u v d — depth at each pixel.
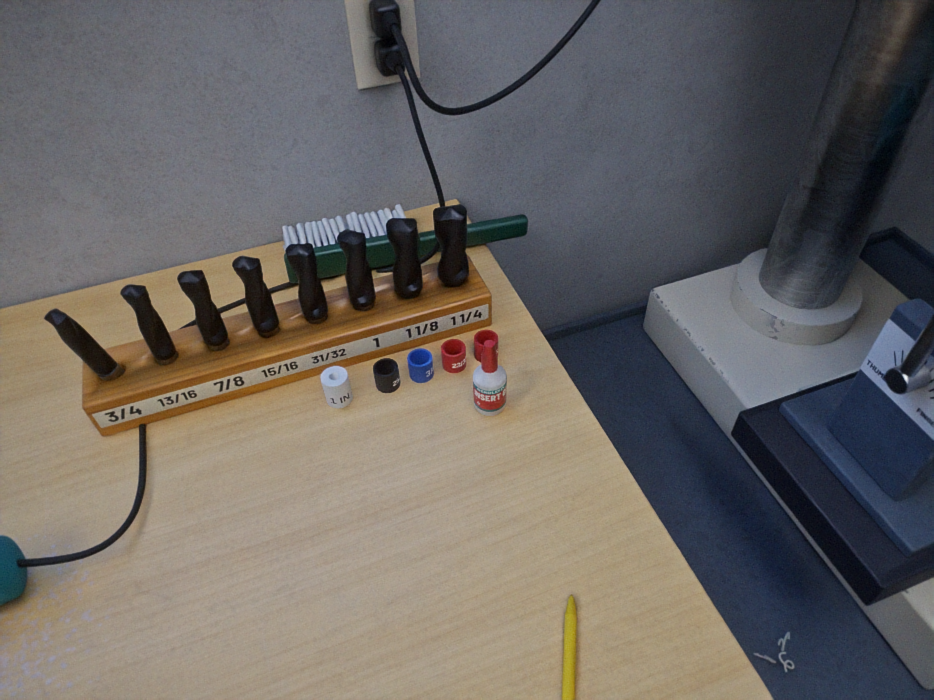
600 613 0.513
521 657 0.494
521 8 0.744
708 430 0.975
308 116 0.742
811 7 0.877
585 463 0.603
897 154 0.779
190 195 0.756
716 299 1.028
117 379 0.625
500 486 0.590
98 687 0.488
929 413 0.604
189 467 0.612
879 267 1.198
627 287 1.129
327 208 0.829
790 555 0.845
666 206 1.032
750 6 0.844
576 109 0.857
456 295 0.688
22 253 0.735
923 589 0.722
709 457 0.944
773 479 0.747
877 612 0.769
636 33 0.814
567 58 0.805
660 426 0.982
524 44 0.774
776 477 0.741
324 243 0.764
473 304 0.689
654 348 1.084
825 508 0.689
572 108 0.854
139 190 0.733
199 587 0.536
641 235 1.056
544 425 0.632
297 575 0.541
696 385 1.000
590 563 0.540
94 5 0.606
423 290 0.695
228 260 0.808
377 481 0.597
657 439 0.967
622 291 1.132
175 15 0.633
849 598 0.807
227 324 0.670
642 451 0.954
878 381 0.648
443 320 0.689
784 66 0.928
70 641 0.511
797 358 0.945
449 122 0.807
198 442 0.631
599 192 0.965
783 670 0.755
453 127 0.814
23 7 0.589
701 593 0.521
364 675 0.488
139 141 0.698
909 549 0.643
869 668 0.754
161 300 0.764
